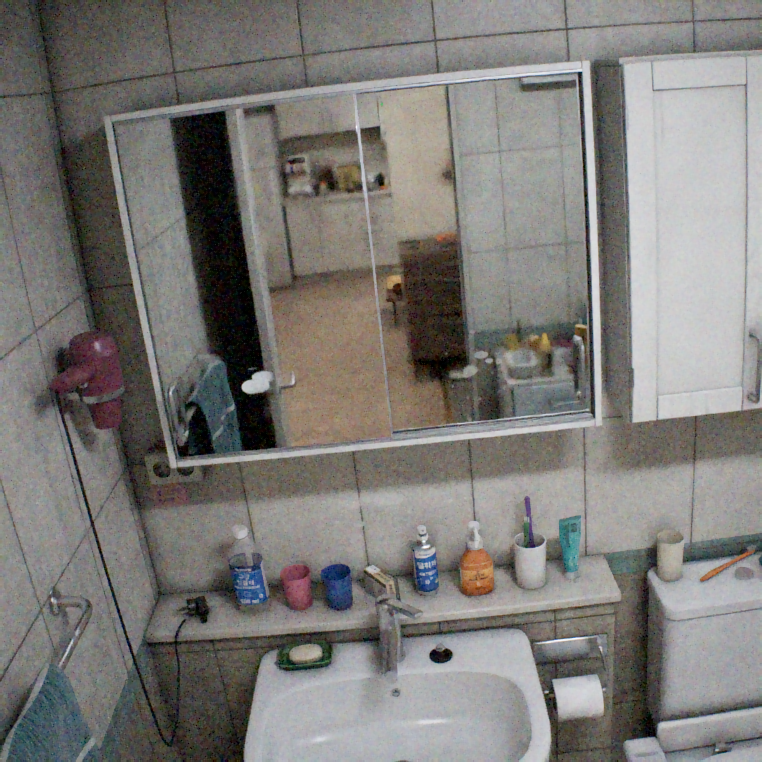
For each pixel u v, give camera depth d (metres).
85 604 1.321
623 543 1.878
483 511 1.846
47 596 1.325
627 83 1.370
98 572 1.560
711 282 1.491
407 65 1.539
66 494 1.458
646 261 1.471
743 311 1.509
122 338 1.709
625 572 1.903
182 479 1.772
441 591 1.821
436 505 1.840
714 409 1.566
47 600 1.323
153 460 1.757
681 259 1.477
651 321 1.508
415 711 1.684
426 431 1.633
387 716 1.686
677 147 1.411
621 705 2.037
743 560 1.848
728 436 1.794
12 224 1.341
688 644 1.758
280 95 1.399
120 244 1.645
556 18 1.512
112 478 1.700
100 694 1.482
